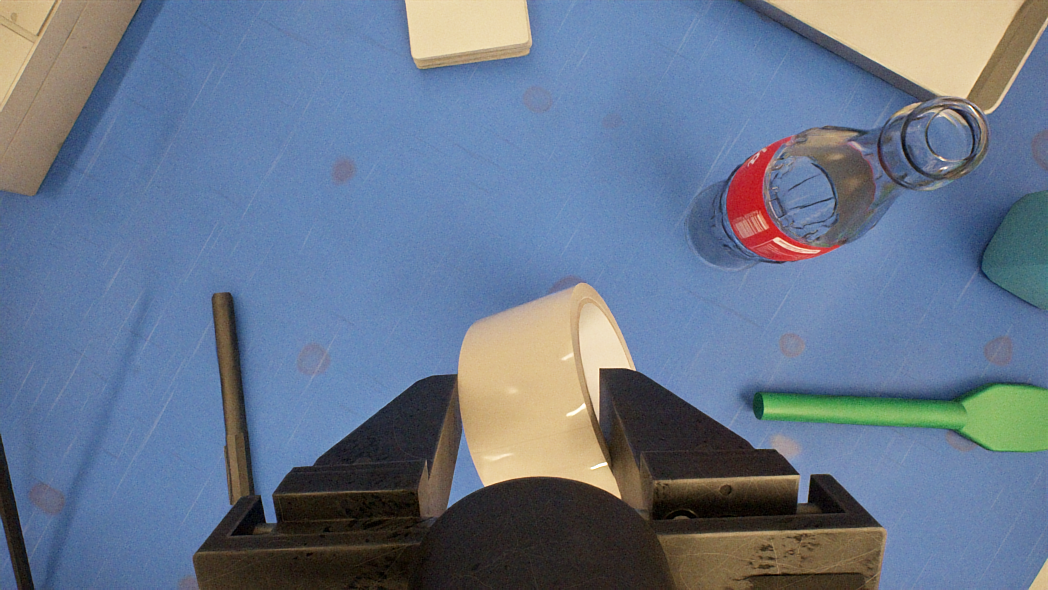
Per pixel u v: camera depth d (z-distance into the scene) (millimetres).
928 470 311
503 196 321
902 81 299
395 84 324
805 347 314
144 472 332
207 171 329
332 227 326
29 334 335
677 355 317
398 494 124
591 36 318
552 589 82
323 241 326
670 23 316
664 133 317
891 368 312
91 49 316
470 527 101
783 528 115
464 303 322
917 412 296
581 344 260
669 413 169
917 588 312
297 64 326
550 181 320
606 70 318
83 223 333
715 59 315
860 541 115
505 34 305
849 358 313
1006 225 300
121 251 332
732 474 125
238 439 318
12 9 288
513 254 321
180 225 330
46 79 302
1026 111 308
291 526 125
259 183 328
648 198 317
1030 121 308
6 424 336
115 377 332
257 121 328
